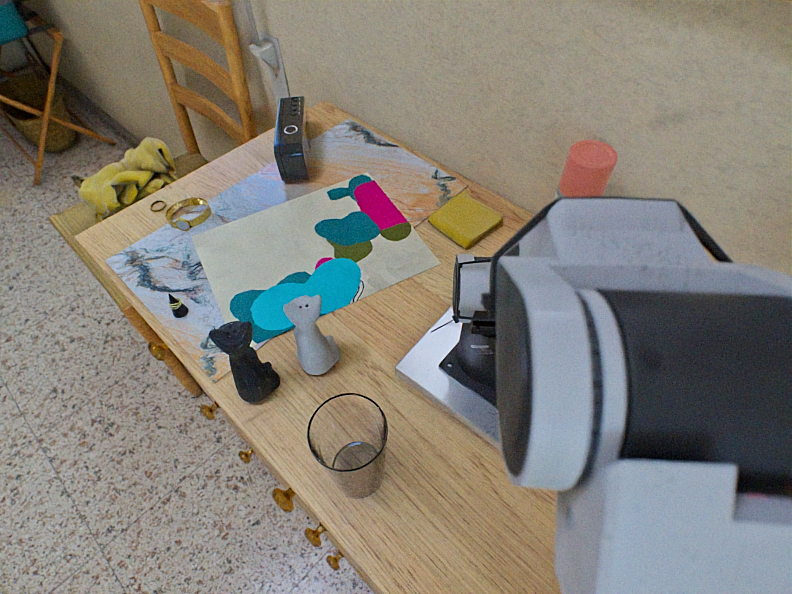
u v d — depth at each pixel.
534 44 0.533
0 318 1.599
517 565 0.417
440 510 0.446
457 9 0.576
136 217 0.704
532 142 0.614
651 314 0.128
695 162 0.486
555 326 0.123
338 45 0.771
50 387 1.436
